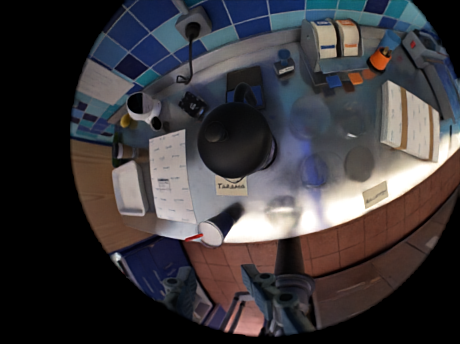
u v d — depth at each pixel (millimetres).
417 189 950
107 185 577
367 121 331
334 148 333
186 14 212
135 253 534
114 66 232
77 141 349
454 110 214
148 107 380
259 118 172
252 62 406
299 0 253
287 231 313
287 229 314
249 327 795
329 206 310
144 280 428
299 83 374
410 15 204
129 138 442
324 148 337
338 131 339
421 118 270
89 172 428
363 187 305
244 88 217
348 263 943
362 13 276
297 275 277
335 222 300
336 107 349
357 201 301
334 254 997
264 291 53
